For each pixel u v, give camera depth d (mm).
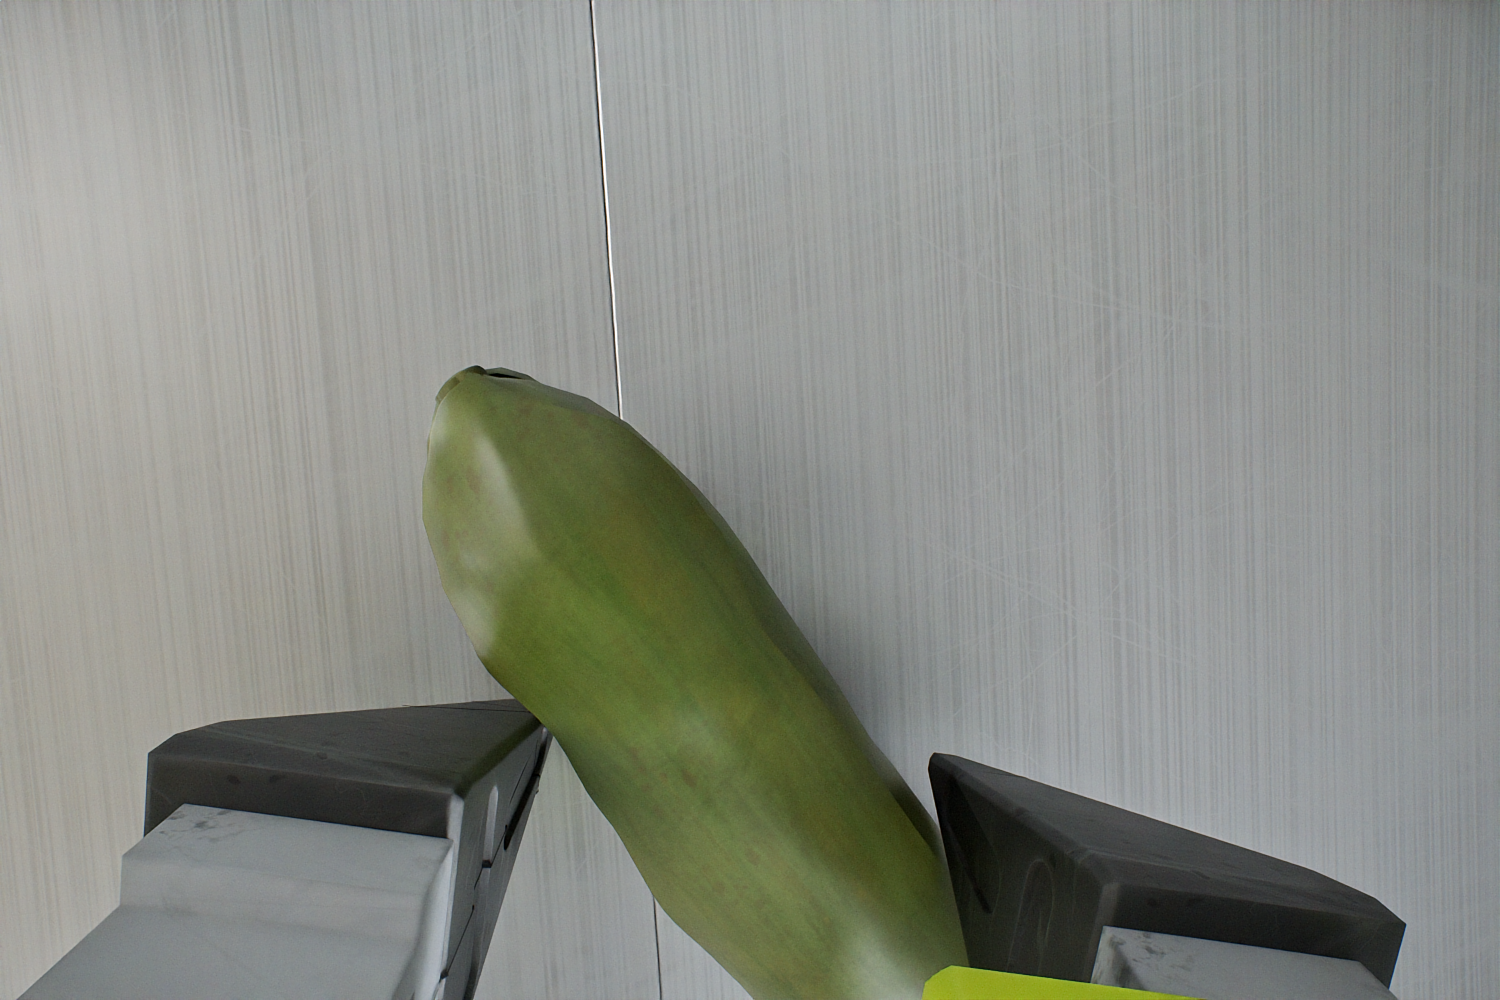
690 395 145
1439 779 168
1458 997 171
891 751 153
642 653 103
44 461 133
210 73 133
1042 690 156
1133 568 157
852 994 117
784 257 146
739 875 113
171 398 135
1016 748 156
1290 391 159
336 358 138
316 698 141
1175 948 79
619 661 104
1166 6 151
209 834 74
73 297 133
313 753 81
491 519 103
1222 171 154
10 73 130
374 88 136
